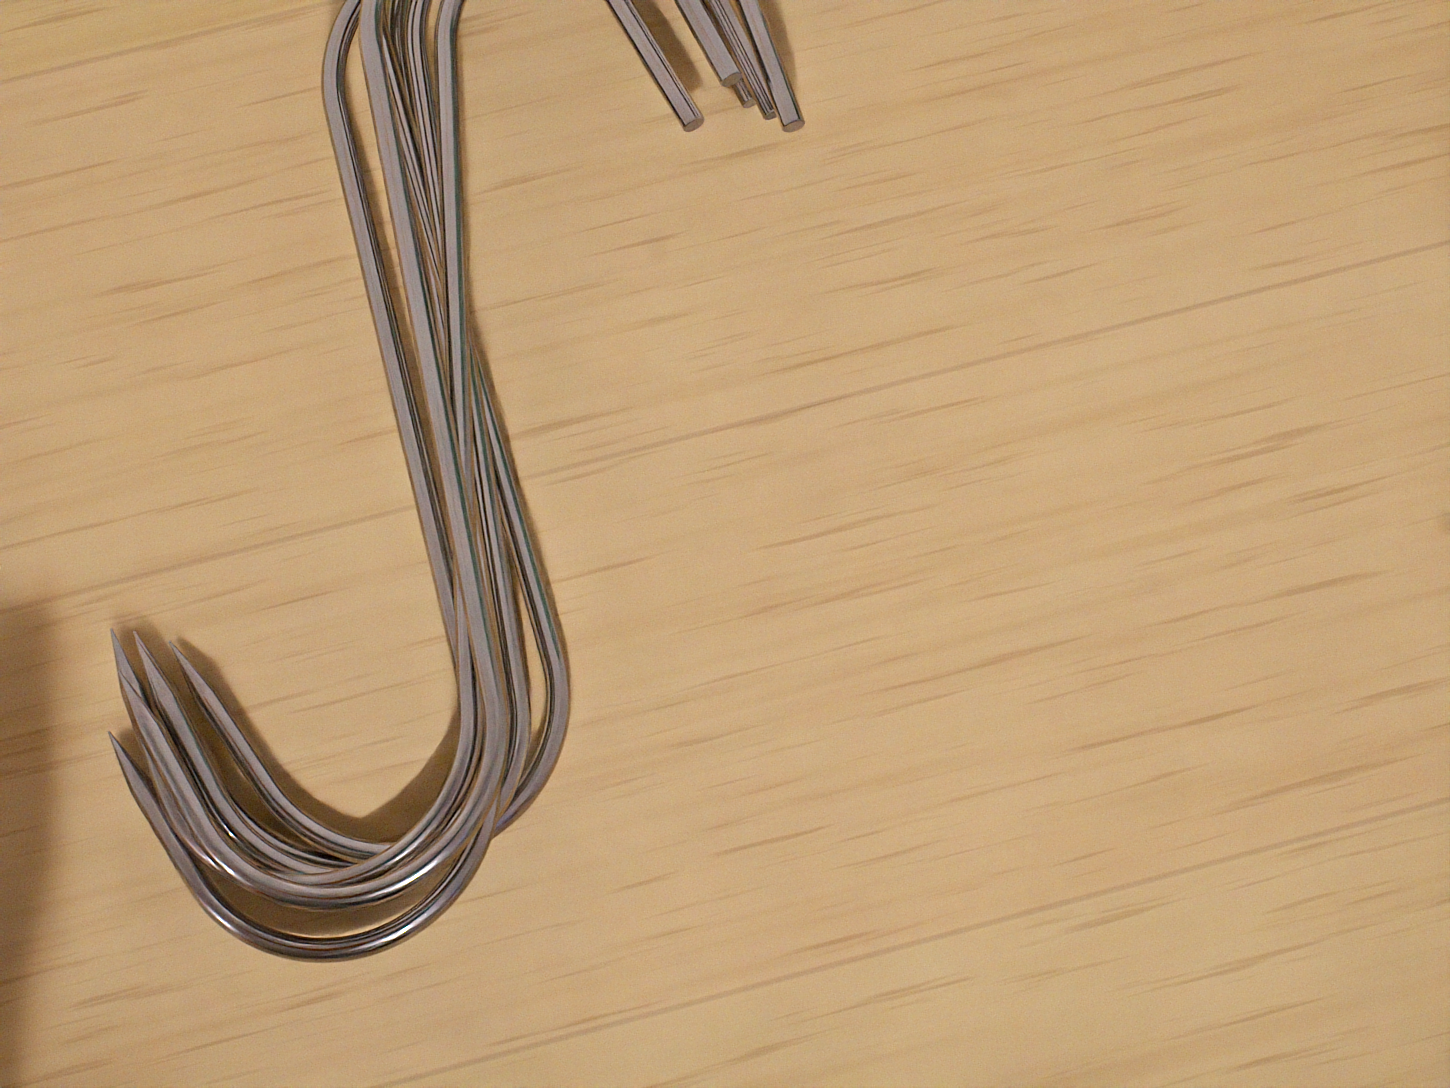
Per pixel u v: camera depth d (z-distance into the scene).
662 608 0.652
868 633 0.652
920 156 0.677
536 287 0.669
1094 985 0.635
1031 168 0.676
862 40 0.683
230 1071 0.629
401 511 0.657
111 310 0.667
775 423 0.662
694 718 0.647
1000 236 0.673
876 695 0.649
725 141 0.677
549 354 0.665
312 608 0.652
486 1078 0.629
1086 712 0.648
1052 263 0.671
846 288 0.670
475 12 0.684
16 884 0.637
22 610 0.651
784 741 0.646
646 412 0.663
